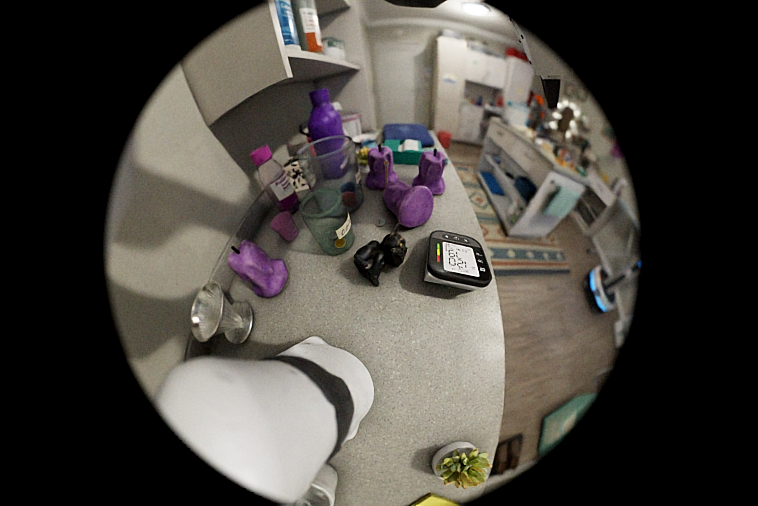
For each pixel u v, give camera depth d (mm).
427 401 171
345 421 88
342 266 320
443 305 255
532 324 850
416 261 309
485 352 197
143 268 103
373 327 249
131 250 77
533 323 852
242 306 276
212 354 216
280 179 340
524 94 1297
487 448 93
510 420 480
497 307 235
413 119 2824
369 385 186
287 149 523
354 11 213
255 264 235
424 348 220
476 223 346
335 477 85
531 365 675
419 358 212
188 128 144
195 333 159
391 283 290
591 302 661
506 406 562
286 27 90
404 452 122
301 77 361
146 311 97
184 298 194
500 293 1059
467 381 177
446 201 396
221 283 290
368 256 257
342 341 240
